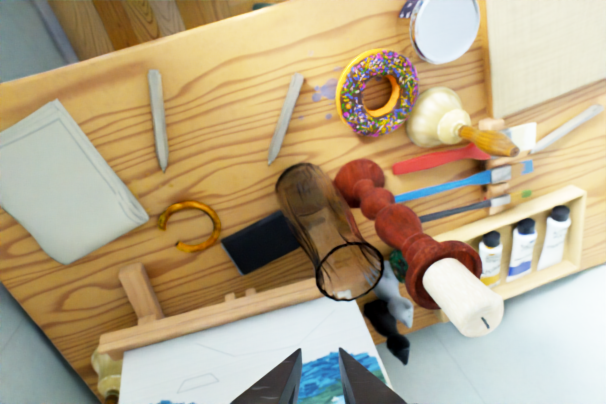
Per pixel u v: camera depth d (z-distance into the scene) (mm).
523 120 563
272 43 444
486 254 623
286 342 473
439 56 444
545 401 575
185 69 437
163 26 1055
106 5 1006
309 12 439
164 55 426
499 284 698
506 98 521
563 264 703
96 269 520
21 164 436
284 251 560
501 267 680
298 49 453
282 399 154
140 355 478
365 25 458
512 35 484
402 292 663
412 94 478
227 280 574
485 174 553
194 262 548
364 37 464
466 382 627
